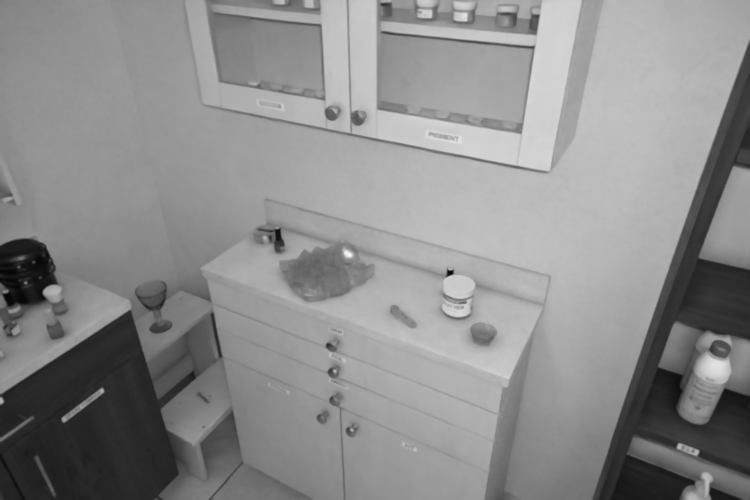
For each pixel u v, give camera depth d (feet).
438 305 4.410
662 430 3.696
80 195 5.454
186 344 7.370
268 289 4.591
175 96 5.408
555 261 4.246
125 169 5.829
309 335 4.591
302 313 4.499
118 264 6.063
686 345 4.012
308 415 5.166
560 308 4.422
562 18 2.839
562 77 2.970
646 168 3.612
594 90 3.542
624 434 3.803
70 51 5.017
